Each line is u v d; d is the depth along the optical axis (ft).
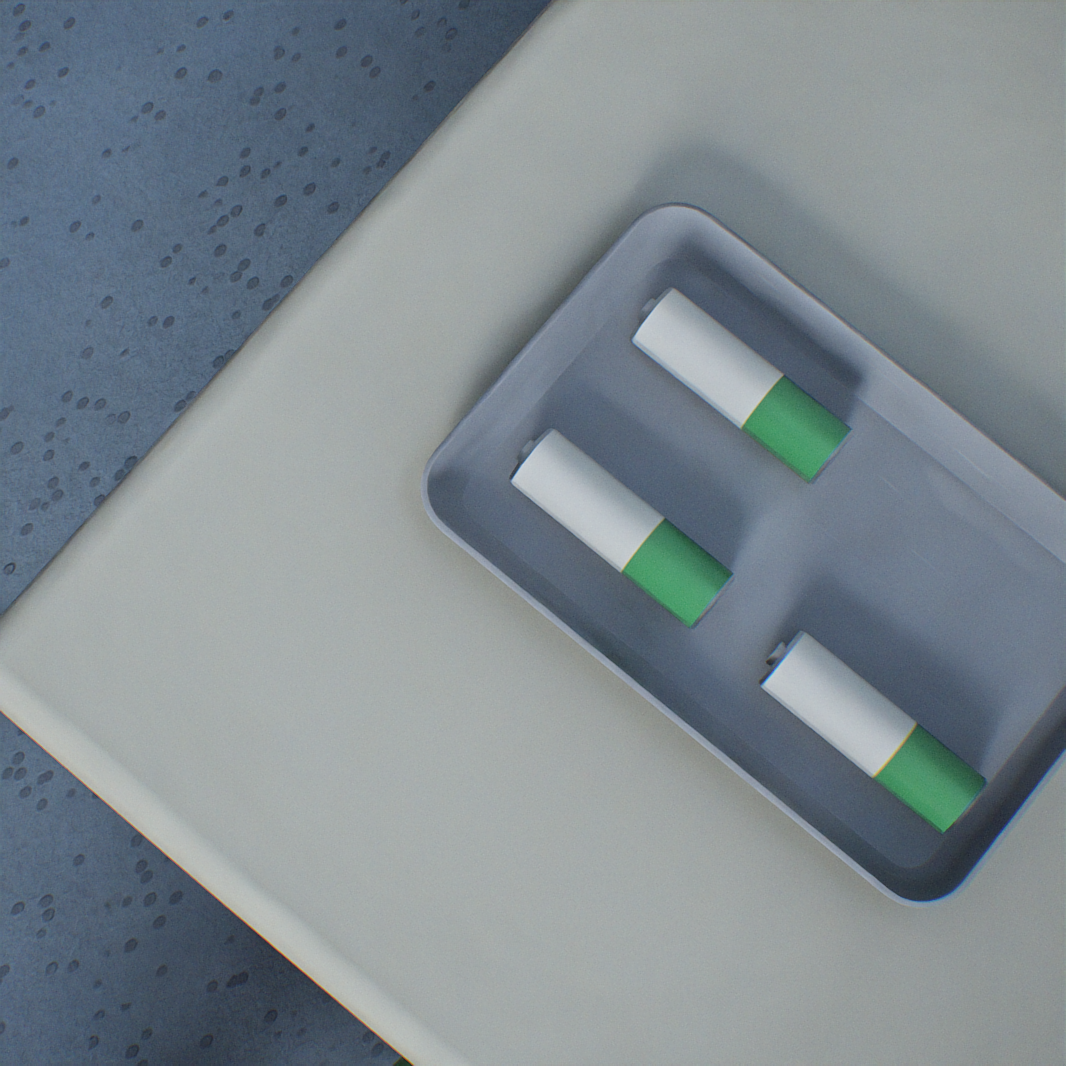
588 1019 1.718
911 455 1.802
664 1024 1.716
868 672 1.765
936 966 1.725
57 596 1.790
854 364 1.808
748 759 1.747
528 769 1.759
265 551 1.797
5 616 1.796
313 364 1.830
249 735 1.766
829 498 1.795
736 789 1.755
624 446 1.805
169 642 1.782
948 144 1.870
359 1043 3.379
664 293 1.784
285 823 1.751
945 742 1.753
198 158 3.684
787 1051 1.711
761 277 1.813
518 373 1.791
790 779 1.747
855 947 1.728
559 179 1.864
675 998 1.721
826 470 1.800
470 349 1.833
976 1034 1.713
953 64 1.886
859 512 1.793
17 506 3.559
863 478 1.799
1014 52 1.888
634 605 1.777
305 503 1.806
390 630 1.783
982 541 1.787
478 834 1.749
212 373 3.605
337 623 1.785
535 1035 1.715
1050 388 1.824
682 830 1.749
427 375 1.828
